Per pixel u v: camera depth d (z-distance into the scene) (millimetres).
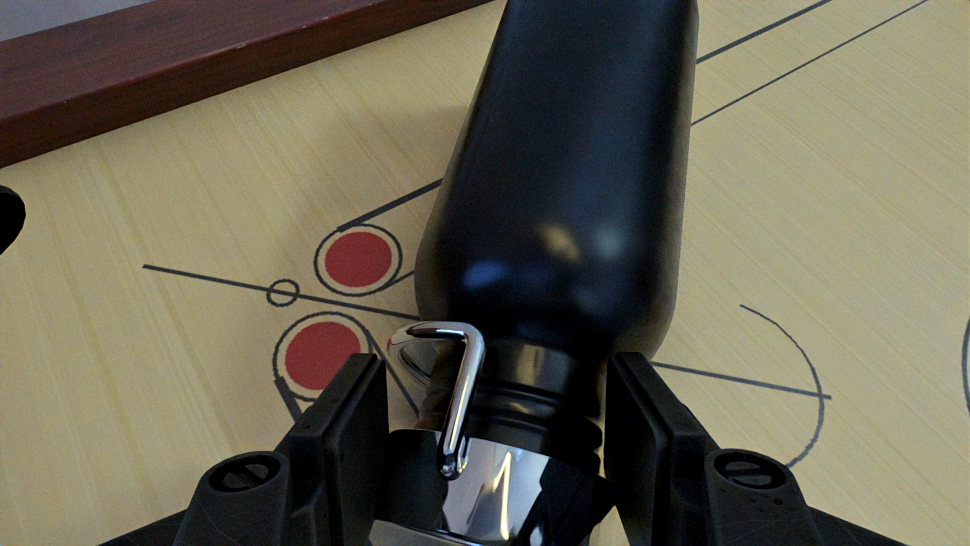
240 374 167
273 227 197
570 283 114
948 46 296
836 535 70
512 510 97
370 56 251
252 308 179
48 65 204
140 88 208
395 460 110
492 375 115
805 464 167
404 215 204
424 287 132
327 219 200
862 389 182
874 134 252
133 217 194
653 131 138
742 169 232
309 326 178
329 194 207
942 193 235
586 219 118
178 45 216
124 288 179
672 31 159
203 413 160
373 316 181
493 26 271
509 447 102
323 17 233
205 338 172
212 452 155
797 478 165
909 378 186
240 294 181
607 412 119
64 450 152
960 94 274
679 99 152
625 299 118
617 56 143
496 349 118
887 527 160
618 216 121
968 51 295
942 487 167
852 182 234
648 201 128
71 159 205
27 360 164
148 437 155
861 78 274
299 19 231
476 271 119
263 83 235
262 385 166
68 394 160
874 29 298
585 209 119
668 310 130
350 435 90
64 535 141
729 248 209
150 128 216
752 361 184
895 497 164
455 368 120
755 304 197
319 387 167
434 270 128
